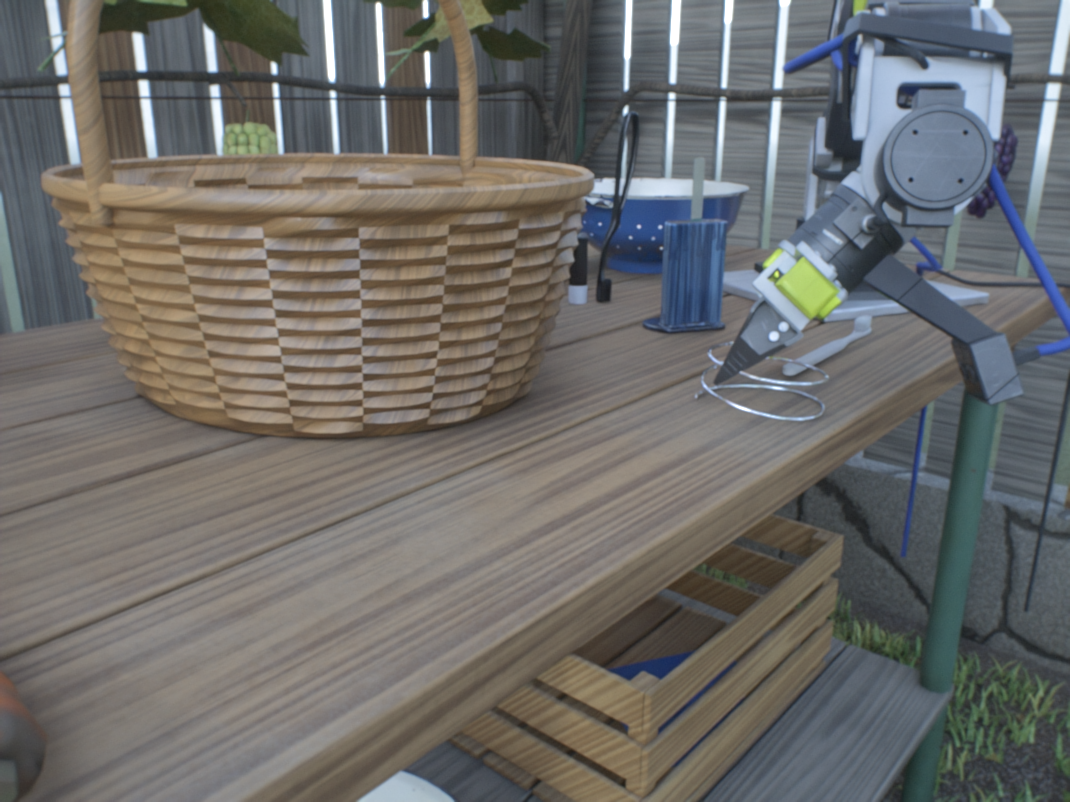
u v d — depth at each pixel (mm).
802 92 1564
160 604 371
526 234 525
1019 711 1490
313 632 352
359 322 504
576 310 899
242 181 778
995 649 1659
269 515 452
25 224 1263
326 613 365
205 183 761
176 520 446
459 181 758
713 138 1790
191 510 457
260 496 473
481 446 543
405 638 348
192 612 366
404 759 319
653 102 1858
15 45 1209
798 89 1569
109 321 598
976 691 1540
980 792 1287
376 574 395
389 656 337
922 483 1677
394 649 341
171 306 523
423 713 322
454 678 331
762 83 1698
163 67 1364
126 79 1188
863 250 569
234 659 335
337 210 467
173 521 445
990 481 1687
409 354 518
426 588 384
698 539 458
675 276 797
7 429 575
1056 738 1427
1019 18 1406
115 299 547
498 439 554
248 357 520
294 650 340
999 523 1602
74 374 684
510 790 1010
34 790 271
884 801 1297
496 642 348
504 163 730
